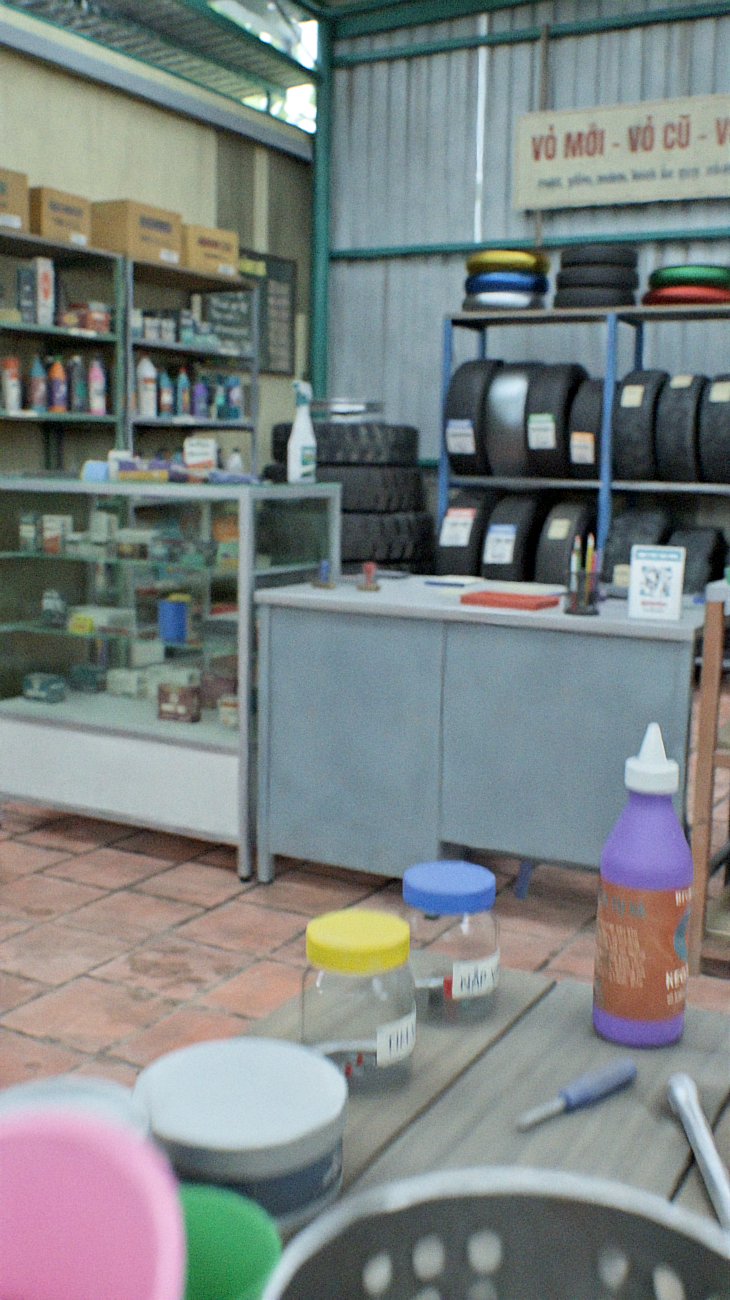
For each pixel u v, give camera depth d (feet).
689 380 19.711
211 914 10.222
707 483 19.742
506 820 9.790
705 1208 2.109
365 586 10.701
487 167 23.460
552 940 9.815
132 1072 7.591
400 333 24.658
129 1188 0.958
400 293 24.553
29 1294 1.050
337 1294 1.214
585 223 22.680
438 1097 2.490
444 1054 2.645
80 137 19.002
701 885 9.040
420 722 10.042
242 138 22.542
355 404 22.020
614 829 2.708
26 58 17.901
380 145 24.366
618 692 9.242
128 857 11.589
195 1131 2.011
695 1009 2.880
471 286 21.122
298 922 10.092
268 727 10.707
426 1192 1.249
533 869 11.511
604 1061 2.624
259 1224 1.508
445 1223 1.272
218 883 10.950
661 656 9.058
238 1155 1.981
